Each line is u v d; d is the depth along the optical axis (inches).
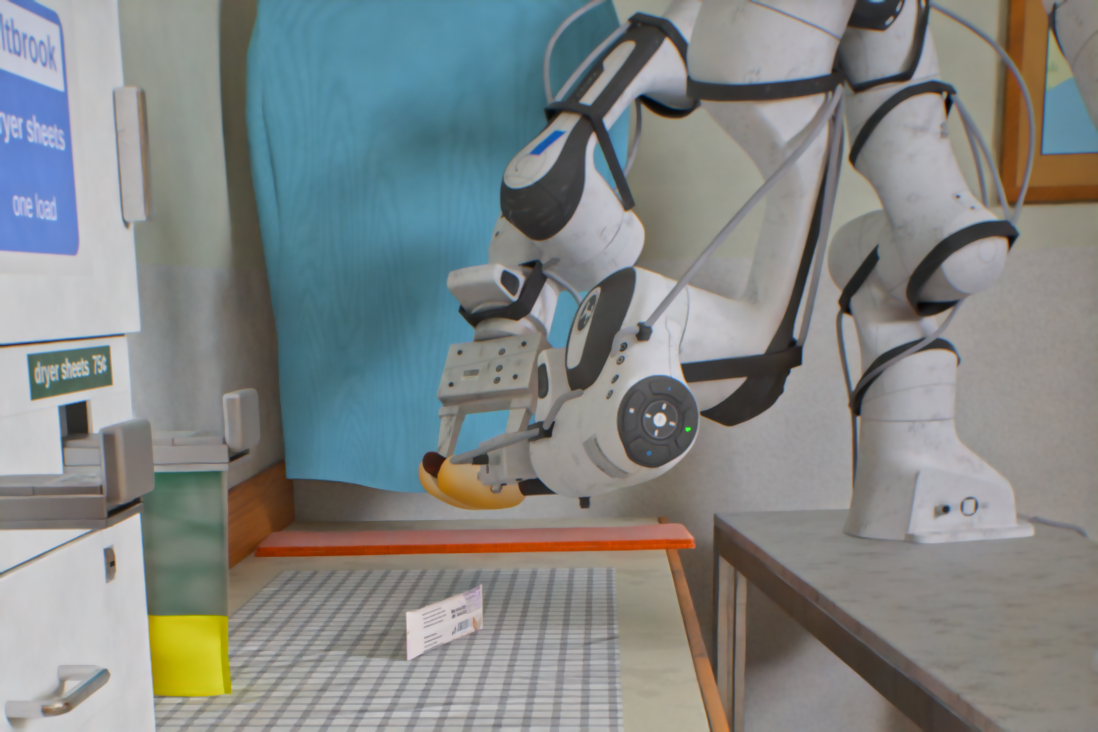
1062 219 84.65
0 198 27.15
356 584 70.57
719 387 50.94
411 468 78.52
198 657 50.96
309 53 74.33
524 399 65.08
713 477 89.70
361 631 60.58
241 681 53.16
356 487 91.88
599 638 58.17
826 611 62.08
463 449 77.67
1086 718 43.38
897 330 73.98
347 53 74.10
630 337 49.31
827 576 65.60
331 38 74.03
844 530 76.90
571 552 77.79
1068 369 86.41
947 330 86.57
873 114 70.06
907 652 51.72
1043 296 85.66
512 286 65.64
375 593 68.29
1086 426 87.02
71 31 30.82
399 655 56.34
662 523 86.47
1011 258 85.37
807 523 80.37
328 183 75.51
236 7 80.29
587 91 64.04
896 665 52.99
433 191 75.20
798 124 47.72
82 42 31.52
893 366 73.19
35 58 28.86
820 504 89.45
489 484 57.40
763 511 85.11
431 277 76.15
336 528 88.20
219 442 31.00
